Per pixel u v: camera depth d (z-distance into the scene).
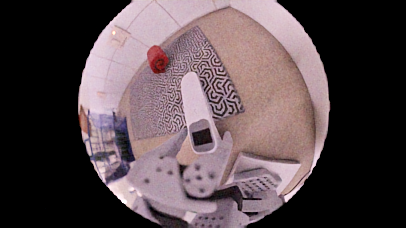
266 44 0.103
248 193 0.077
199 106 0.108
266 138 0.099
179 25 0.194
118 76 0.260
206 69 0.148
